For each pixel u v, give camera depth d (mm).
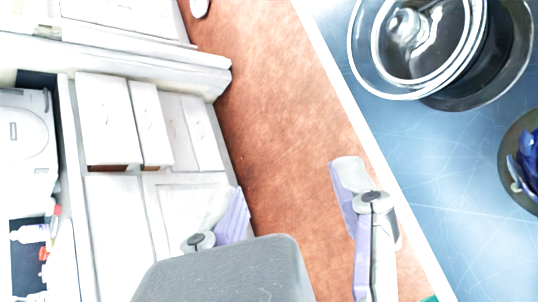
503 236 292
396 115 365
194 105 2096
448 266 325
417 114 348
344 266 1497
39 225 1819
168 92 2069
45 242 1895
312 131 1642
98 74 1741
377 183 1381
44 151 1551
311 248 1640
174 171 1801
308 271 1653
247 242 51
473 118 310
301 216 1691
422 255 343
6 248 1808
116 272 1417
